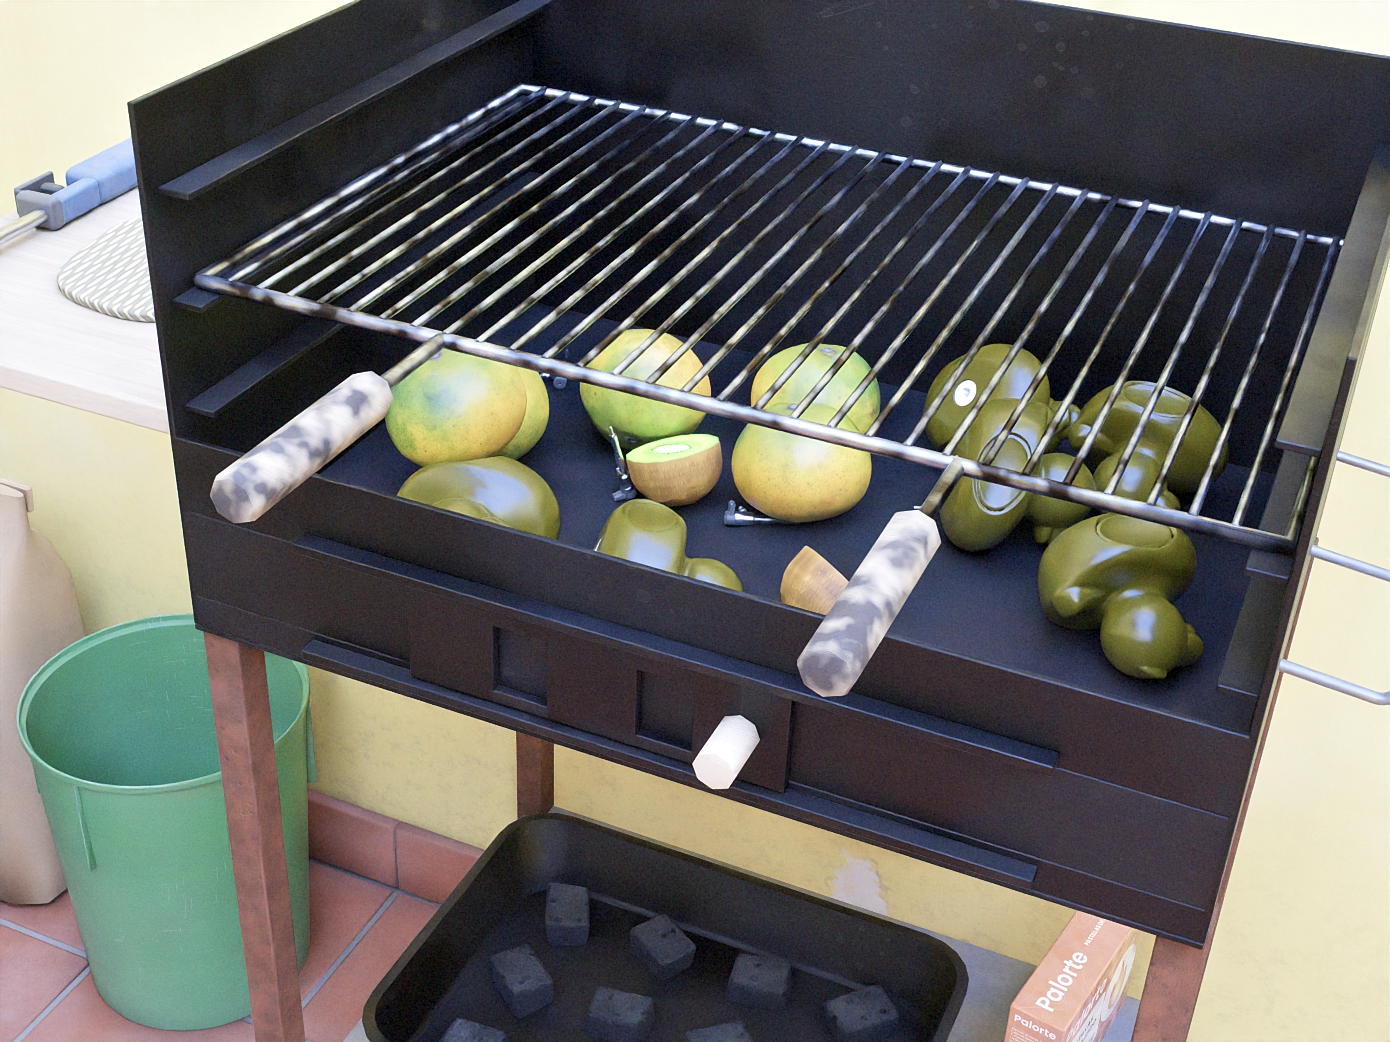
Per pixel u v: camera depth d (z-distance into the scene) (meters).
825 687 0.662
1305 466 0.813
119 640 1.614
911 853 0.873
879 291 1.183
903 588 0.701
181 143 0.888
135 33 1.411
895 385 1.212
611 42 1.176
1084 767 0.808
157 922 1.523
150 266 0.892
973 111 1.099
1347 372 0.673
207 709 1.674
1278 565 0.742
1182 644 0.920
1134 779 0.800
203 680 1.659
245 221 0.953
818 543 1.037
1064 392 1.164
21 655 1.599
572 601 0.885
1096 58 1.054
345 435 0.792
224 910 1.536
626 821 1.608
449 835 1.715
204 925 1.535
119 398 0.975
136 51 1.419
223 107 0.912
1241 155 1.046
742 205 1.194
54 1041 1.591
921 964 1.339
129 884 1.498
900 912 1.526
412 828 1.725
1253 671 0.780
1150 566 0.924
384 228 1.084
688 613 0.858
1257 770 1.209
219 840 1.490
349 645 0.964
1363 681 1.247
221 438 0.981
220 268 0.931
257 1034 1.191
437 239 1.136
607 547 0.908
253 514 0.743
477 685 0.928
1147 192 1.079
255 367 0.981
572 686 0.901
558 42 1.192
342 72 1.002
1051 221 1.112
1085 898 0.843
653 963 1.359
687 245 1.225
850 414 1.084
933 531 0.733
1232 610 0.996
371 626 0.951
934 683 0.819
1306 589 1.232
